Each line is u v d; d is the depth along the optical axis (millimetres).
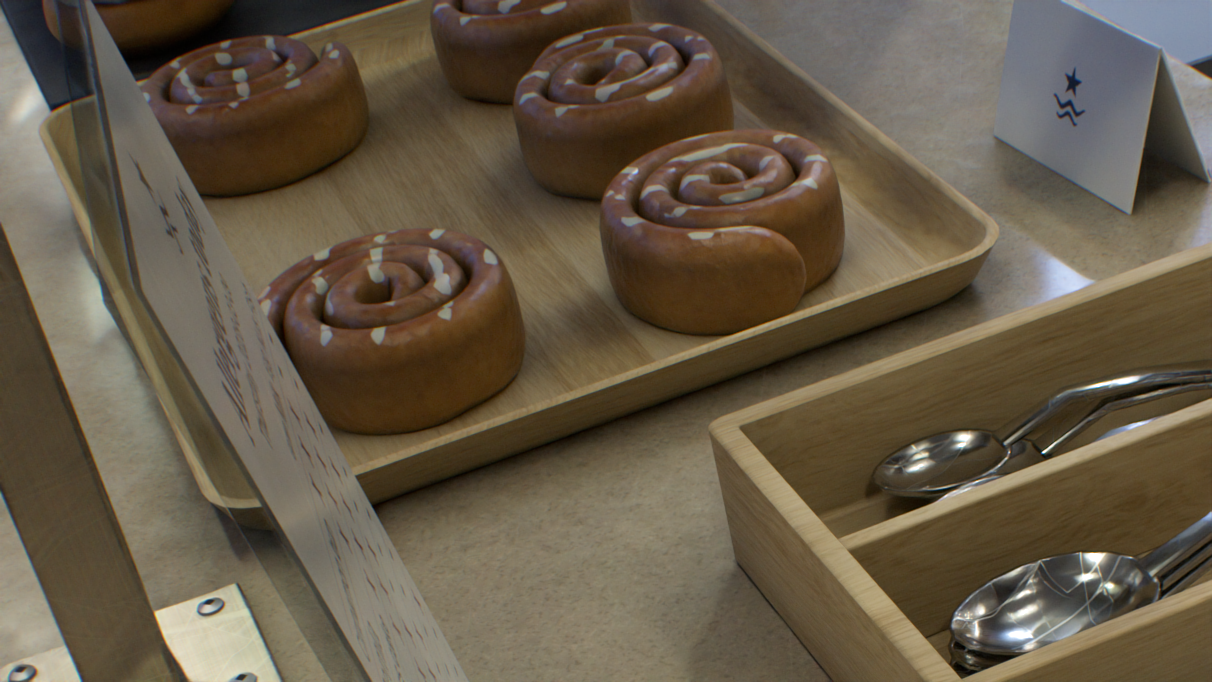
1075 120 802
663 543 671
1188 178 799
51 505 601
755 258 735
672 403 733
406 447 729
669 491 693
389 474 696
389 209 868
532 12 908
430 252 752
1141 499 609
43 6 1097
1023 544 601
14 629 688
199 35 1026
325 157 901
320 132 895
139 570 703
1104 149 790
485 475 716
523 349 755
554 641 641
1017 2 822
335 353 719
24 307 572
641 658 629
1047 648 536
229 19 1045
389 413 728
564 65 857
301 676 647
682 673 621
